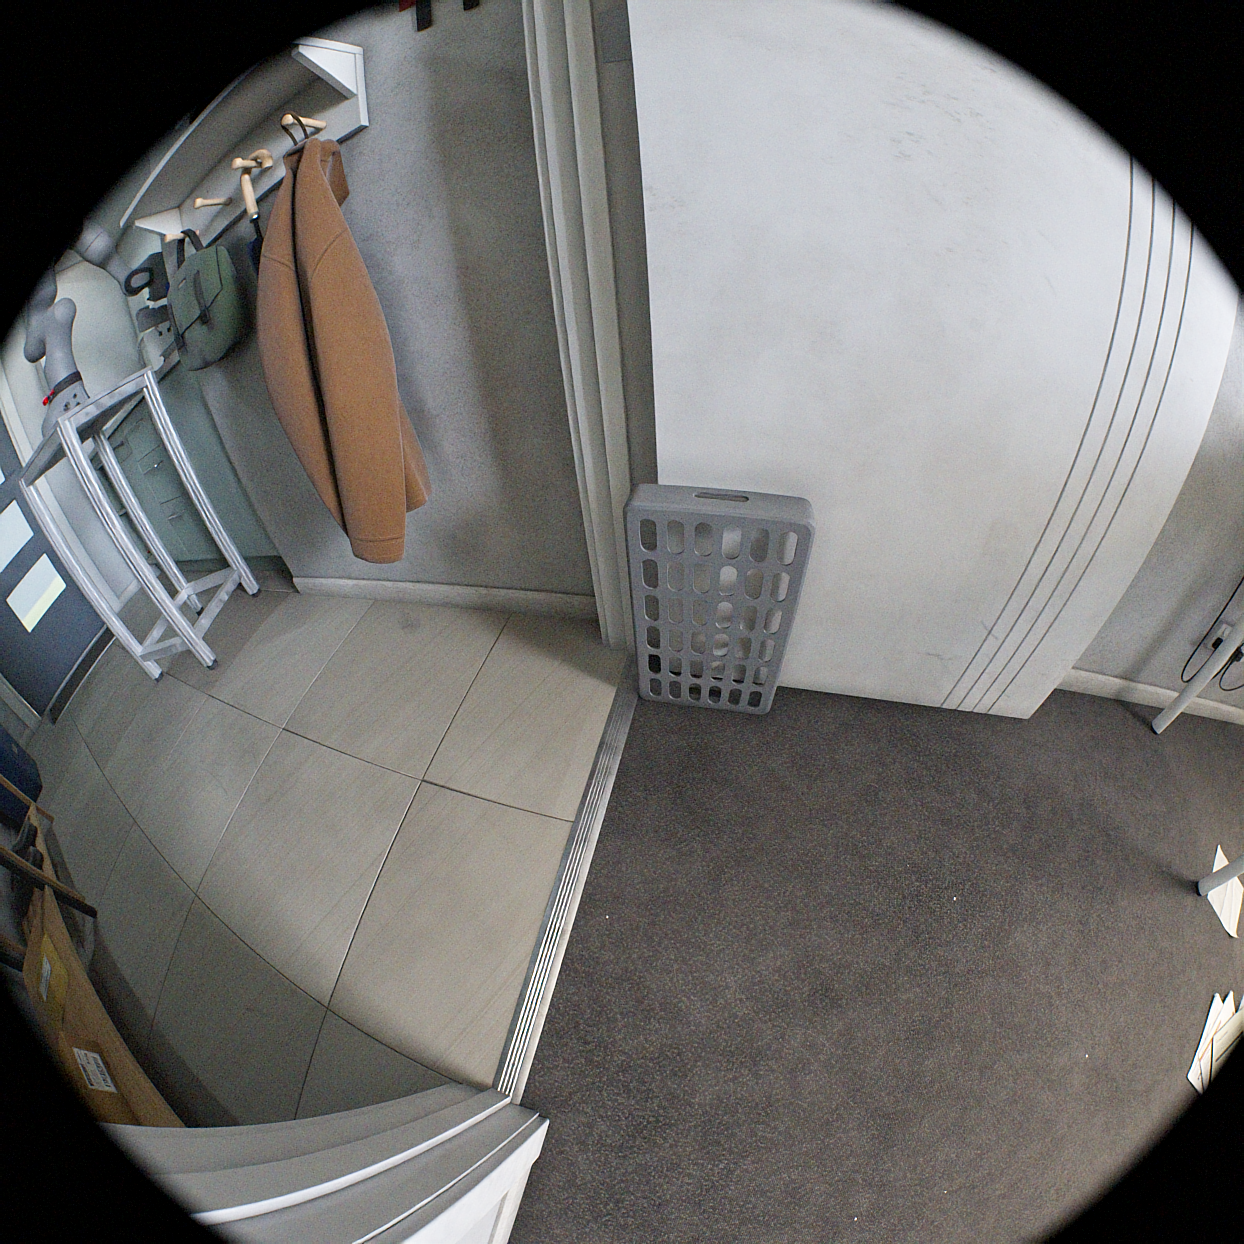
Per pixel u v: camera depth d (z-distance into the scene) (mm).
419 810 685
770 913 550
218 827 634
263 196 276
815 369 397
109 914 423
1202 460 263
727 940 531
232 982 427
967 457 408
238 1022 379
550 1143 337
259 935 500
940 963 452
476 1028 451
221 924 497
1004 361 303
